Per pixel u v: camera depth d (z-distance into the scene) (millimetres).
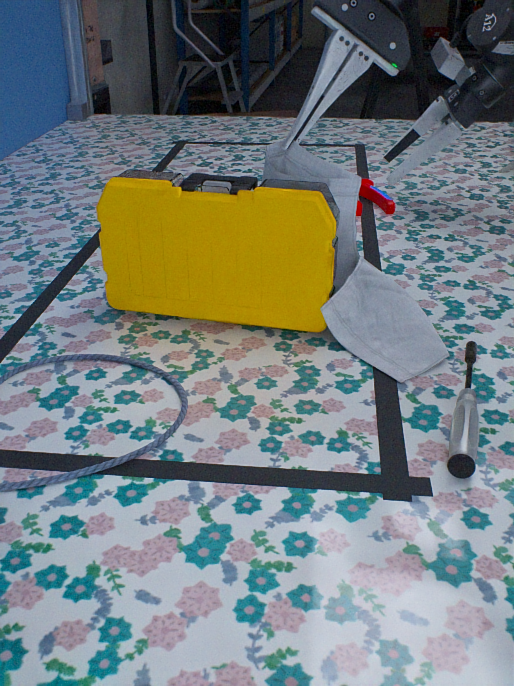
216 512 445
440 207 999
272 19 6173
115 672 344
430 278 774
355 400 559
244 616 374
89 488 465
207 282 648
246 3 4664
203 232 624
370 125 1504
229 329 667
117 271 666
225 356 621
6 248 858
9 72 1259
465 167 1196
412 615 374
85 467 484
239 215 606
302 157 638
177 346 638
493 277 777
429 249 852
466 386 560
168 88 5092
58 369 602
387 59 633
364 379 587
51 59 1450
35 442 510
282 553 414
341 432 521
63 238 888
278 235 607
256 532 430
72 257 830
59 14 1479
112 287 676
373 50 632
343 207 636
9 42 1252
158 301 671
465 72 884
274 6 6099
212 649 356
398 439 513
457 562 407
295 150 639
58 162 1228
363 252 843
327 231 593
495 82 873
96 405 553
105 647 356
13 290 747
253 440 512
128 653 353
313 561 409
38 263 814
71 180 1126
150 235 639
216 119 1562
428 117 974
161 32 4807
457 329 667
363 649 355
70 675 342
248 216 605
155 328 669
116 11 3891
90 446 506
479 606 379
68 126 1502
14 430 523
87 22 2277
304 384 580
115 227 643
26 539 424
